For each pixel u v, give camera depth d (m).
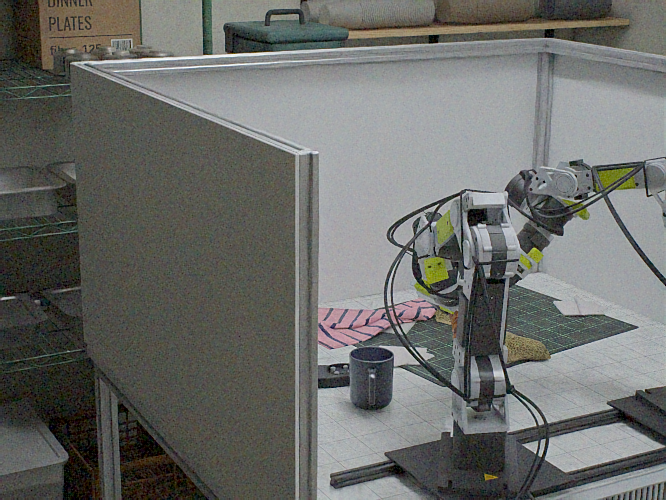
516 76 2.988
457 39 4.077
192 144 1.892
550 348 2.592
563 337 2.660
